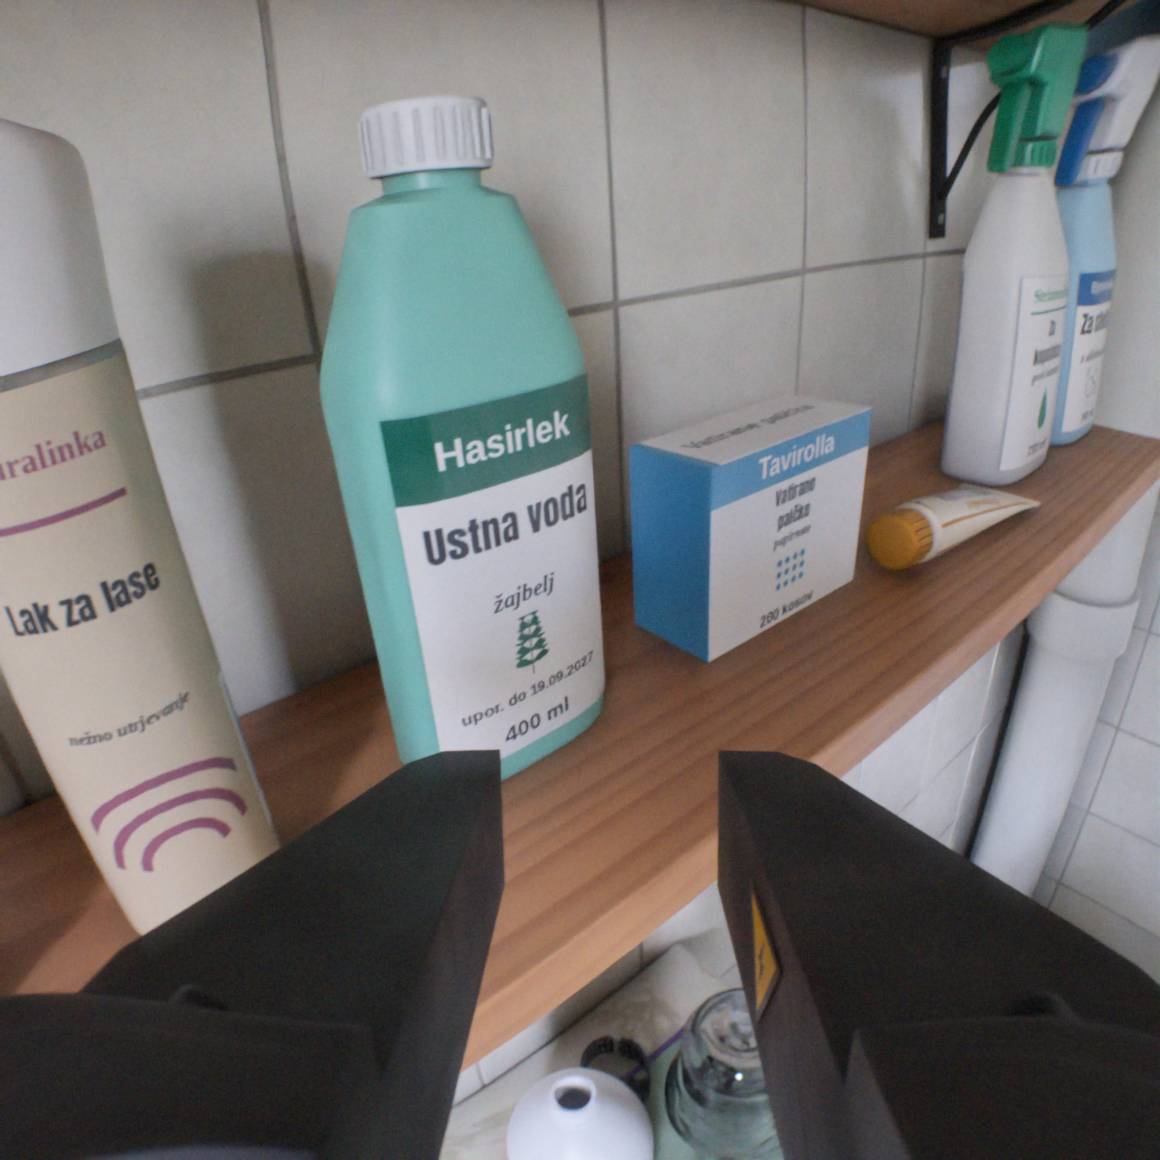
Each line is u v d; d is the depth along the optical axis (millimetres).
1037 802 904
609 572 383
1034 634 848
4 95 190
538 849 219
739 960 104
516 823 229
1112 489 433
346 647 316
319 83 239
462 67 268
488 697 227
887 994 64
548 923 196
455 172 181
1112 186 642
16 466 131
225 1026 53
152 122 211
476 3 262
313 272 260
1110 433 532
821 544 326
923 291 520
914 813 864
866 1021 61
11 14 189
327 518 292
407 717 231
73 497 140
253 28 220
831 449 308
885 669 287
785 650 305
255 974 70
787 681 285
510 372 197
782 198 399
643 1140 367
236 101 225
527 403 202
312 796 247
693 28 327
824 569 335
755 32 350
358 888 86
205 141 224
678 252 364
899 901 80
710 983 545
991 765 1025
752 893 94
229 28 215
